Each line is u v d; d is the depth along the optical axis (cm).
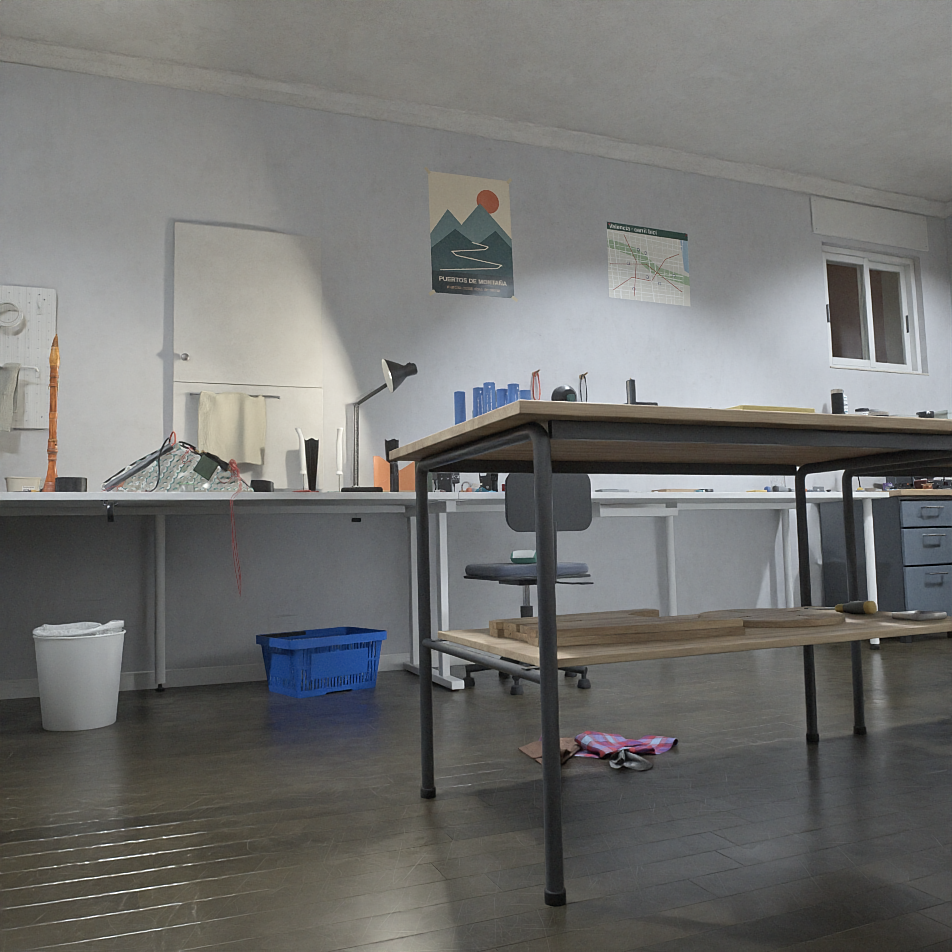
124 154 346.1
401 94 381.2
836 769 193.4
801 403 468.9
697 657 384.7
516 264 409.6
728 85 379.0
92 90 343.4
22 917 123.6
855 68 365.7
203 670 340.7
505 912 123.2
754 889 128.5
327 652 312.4
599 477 416.9
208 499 280.5
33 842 156.4
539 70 364.1
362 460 373.2
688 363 442.5
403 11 320.7
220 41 336.3
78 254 336.5
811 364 474.0
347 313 376.1
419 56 351.3
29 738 245.7
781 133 425.5
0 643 315.1
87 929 119.5
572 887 131.6
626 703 280.8
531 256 413.0
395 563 374.9
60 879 138.3
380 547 372.9
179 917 123.4
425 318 389.7
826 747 214.0
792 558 457.5
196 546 344.3
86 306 336.1
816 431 151.8
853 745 215.0
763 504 421.3
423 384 386.7
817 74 370.4
